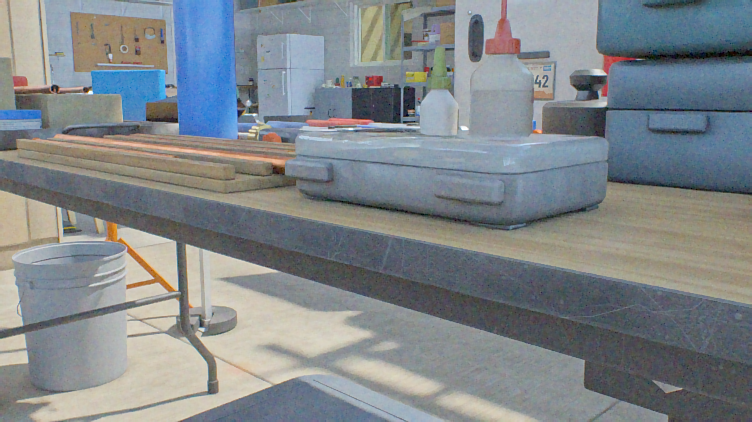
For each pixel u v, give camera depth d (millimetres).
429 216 374
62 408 1762
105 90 1392
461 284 292
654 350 302
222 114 835
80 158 621
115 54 9640
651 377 305
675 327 229
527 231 333
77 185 568
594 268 262
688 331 227
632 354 310
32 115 872
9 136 818
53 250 2032
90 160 605
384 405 1118
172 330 2347
